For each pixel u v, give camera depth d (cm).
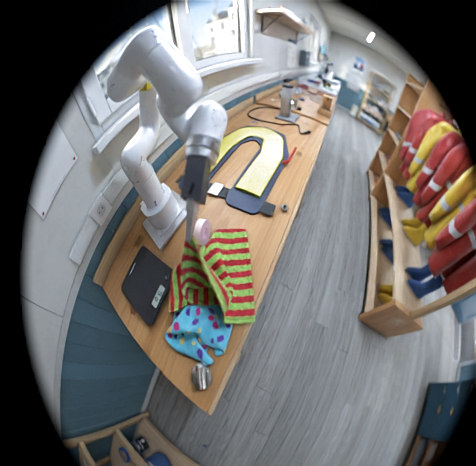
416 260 90.3
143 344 36.7
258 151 61.8
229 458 87.9
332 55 193.5
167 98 15.7
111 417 51.7
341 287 135.6
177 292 39.5
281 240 47.4
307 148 65.4
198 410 102.3
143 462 46.4
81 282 32.4
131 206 47.1
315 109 91.5
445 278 47.6
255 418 101.5
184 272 34.0
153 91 19.4
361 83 217.3
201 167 24.2
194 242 30.0
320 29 86.5
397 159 104.6
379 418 89.6
